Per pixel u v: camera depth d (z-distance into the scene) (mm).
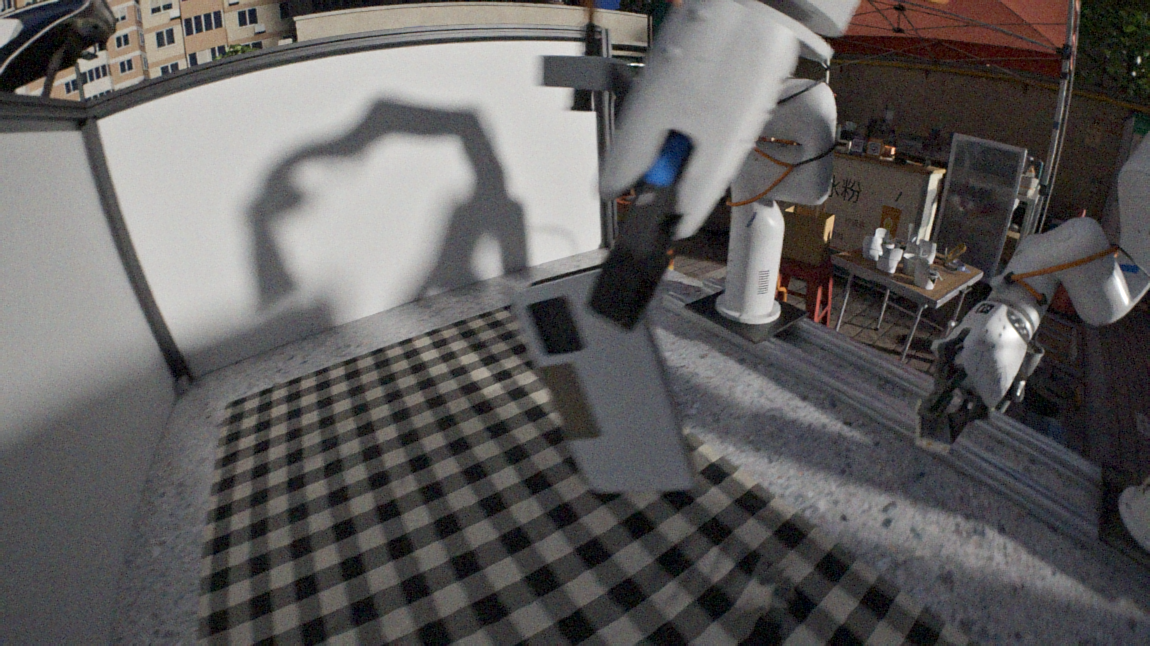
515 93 906
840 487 459
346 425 585
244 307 730
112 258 482
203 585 324
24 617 132
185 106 511
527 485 492
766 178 621
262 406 620
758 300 736
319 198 752
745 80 132
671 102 142
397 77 741
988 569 323
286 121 648
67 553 225
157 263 580
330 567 376
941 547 362
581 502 469
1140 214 271
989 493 408
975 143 1853
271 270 743
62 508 243
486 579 381
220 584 330
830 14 123
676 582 375
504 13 5704
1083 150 3252
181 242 600
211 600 311
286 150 671
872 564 363
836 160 2545
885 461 484
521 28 816
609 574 387
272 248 728
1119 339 1936
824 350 724
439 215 929
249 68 553
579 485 491
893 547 375
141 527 368
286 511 435
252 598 326
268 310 767
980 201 1955
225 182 619
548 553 410
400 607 347
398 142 804
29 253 263
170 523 386
